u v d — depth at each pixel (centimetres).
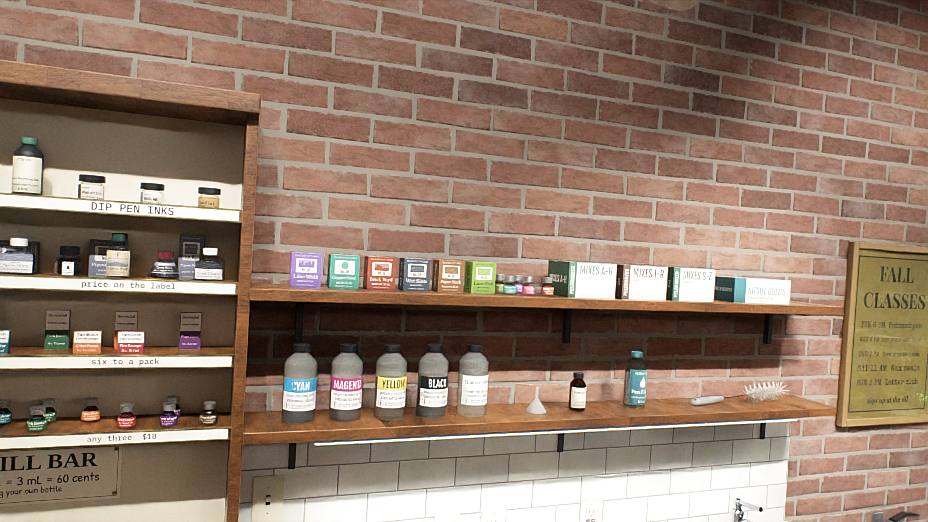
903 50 220.9
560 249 177.7
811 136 208.2
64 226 133.3
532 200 174.2
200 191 134.1
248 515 148.3
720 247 197.3
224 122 141.5
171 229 140.4
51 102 130.0
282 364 153.1
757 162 200.8
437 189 164.6
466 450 166.6
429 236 164.5
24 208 118.5
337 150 155.6
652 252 188.6
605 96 181.0
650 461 186.9
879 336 220.9
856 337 217.1
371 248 159.2
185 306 142.0
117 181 136.4
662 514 189.1
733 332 200.2
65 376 134.4
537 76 173.2
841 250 214.5
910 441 230.2
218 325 144.5
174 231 140.6
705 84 192.7
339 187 156.0
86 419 131.3
